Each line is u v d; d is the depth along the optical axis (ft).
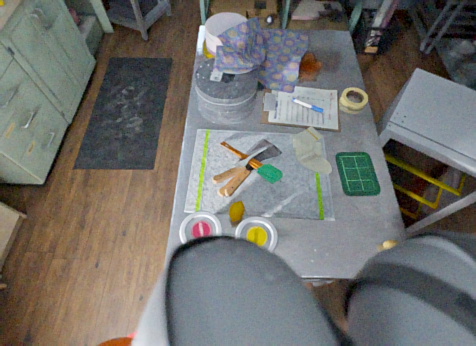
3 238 5.225
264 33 4.341
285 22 8.249
